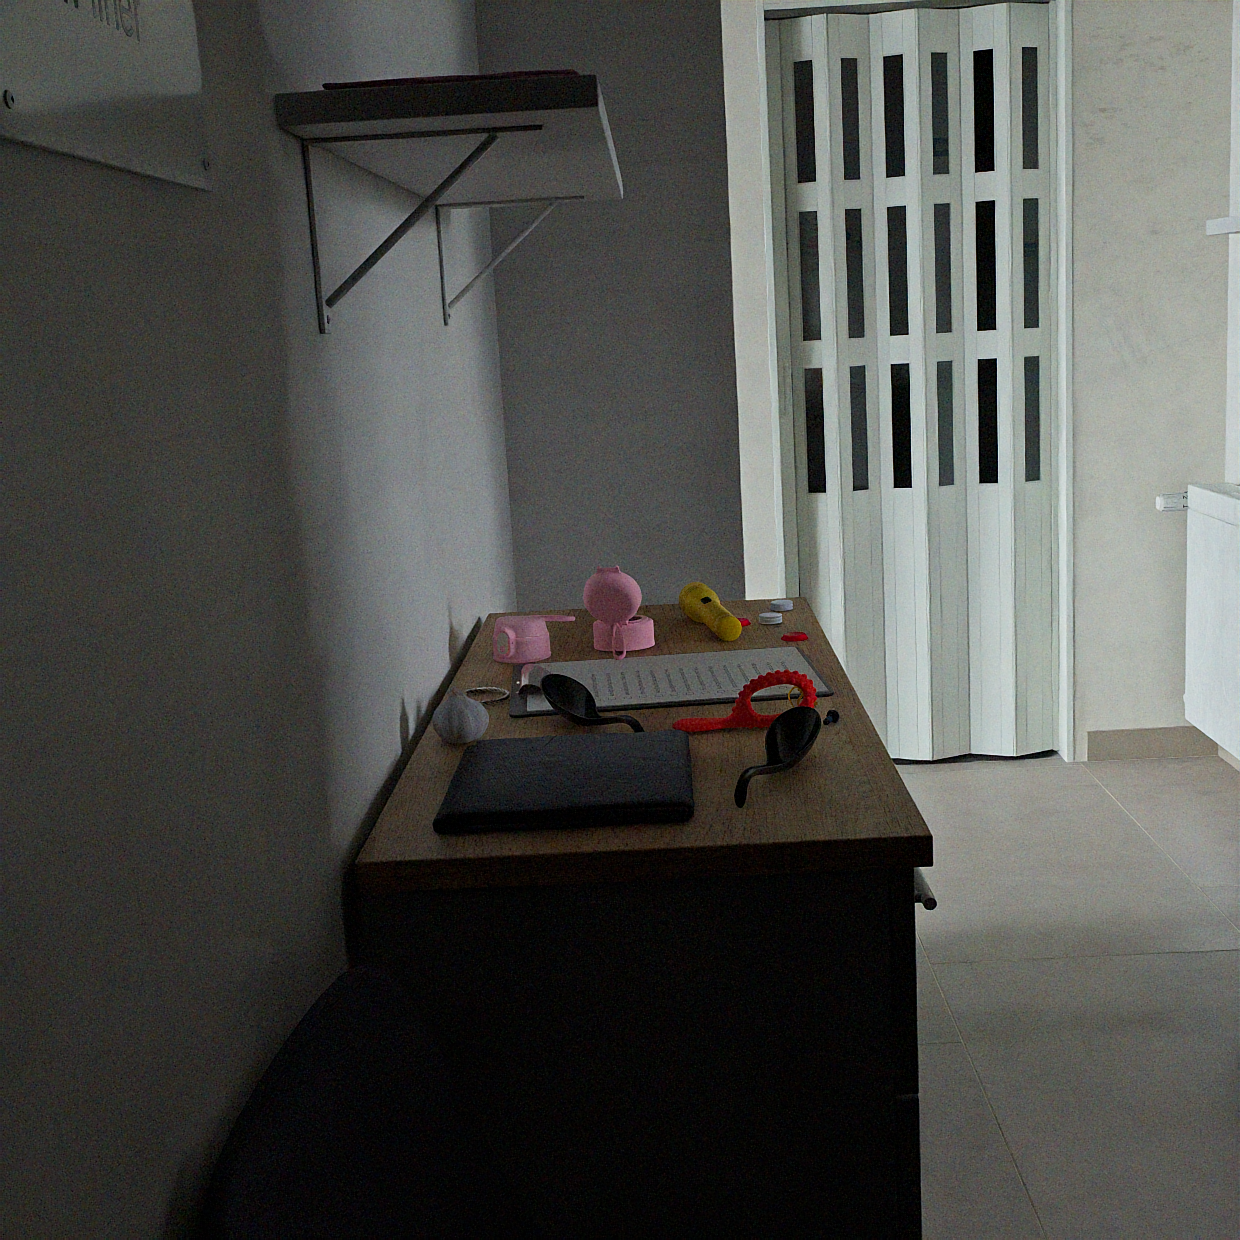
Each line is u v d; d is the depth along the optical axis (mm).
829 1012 1171
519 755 1333
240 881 891
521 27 2437
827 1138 1191
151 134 780
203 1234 729
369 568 1328
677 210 2485
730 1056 1179
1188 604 4059
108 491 711
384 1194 950
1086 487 4115
